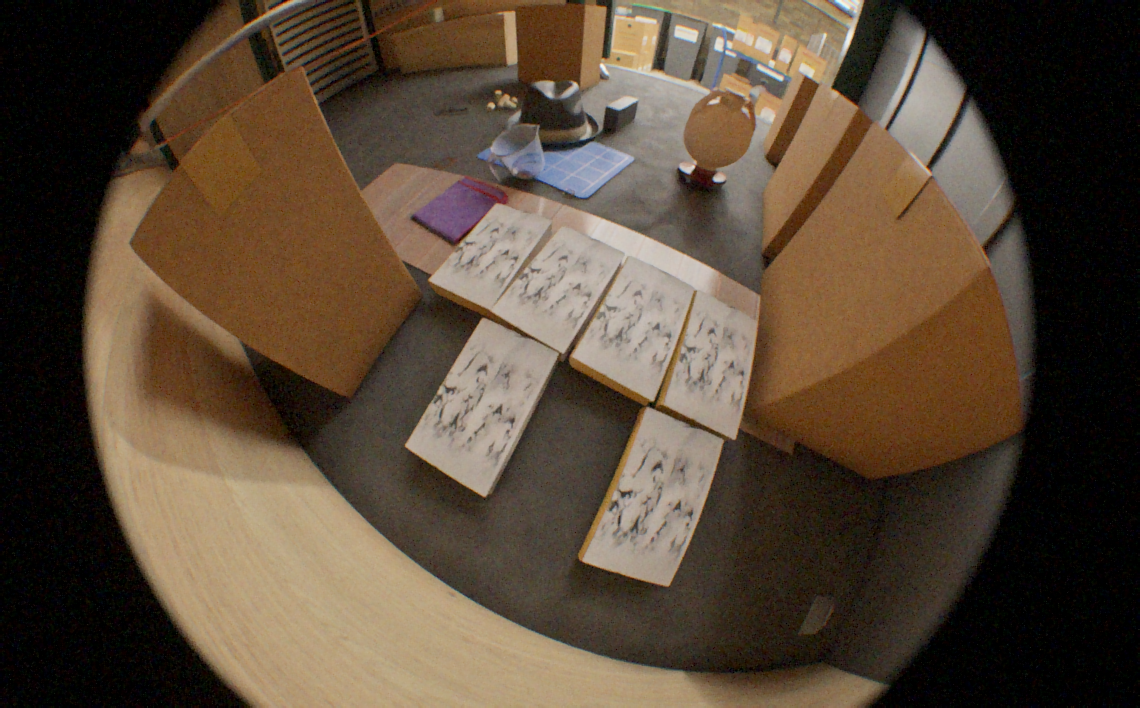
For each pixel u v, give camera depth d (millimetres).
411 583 191
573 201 471
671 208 476
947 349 66
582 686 127
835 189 216
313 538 150
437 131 622
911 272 94
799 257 293
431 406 286
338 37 796
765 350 320
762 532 248
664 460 268
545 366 311
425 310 371
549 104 482
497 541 253
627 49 1631
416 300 368
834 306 196
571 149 552
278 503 148
